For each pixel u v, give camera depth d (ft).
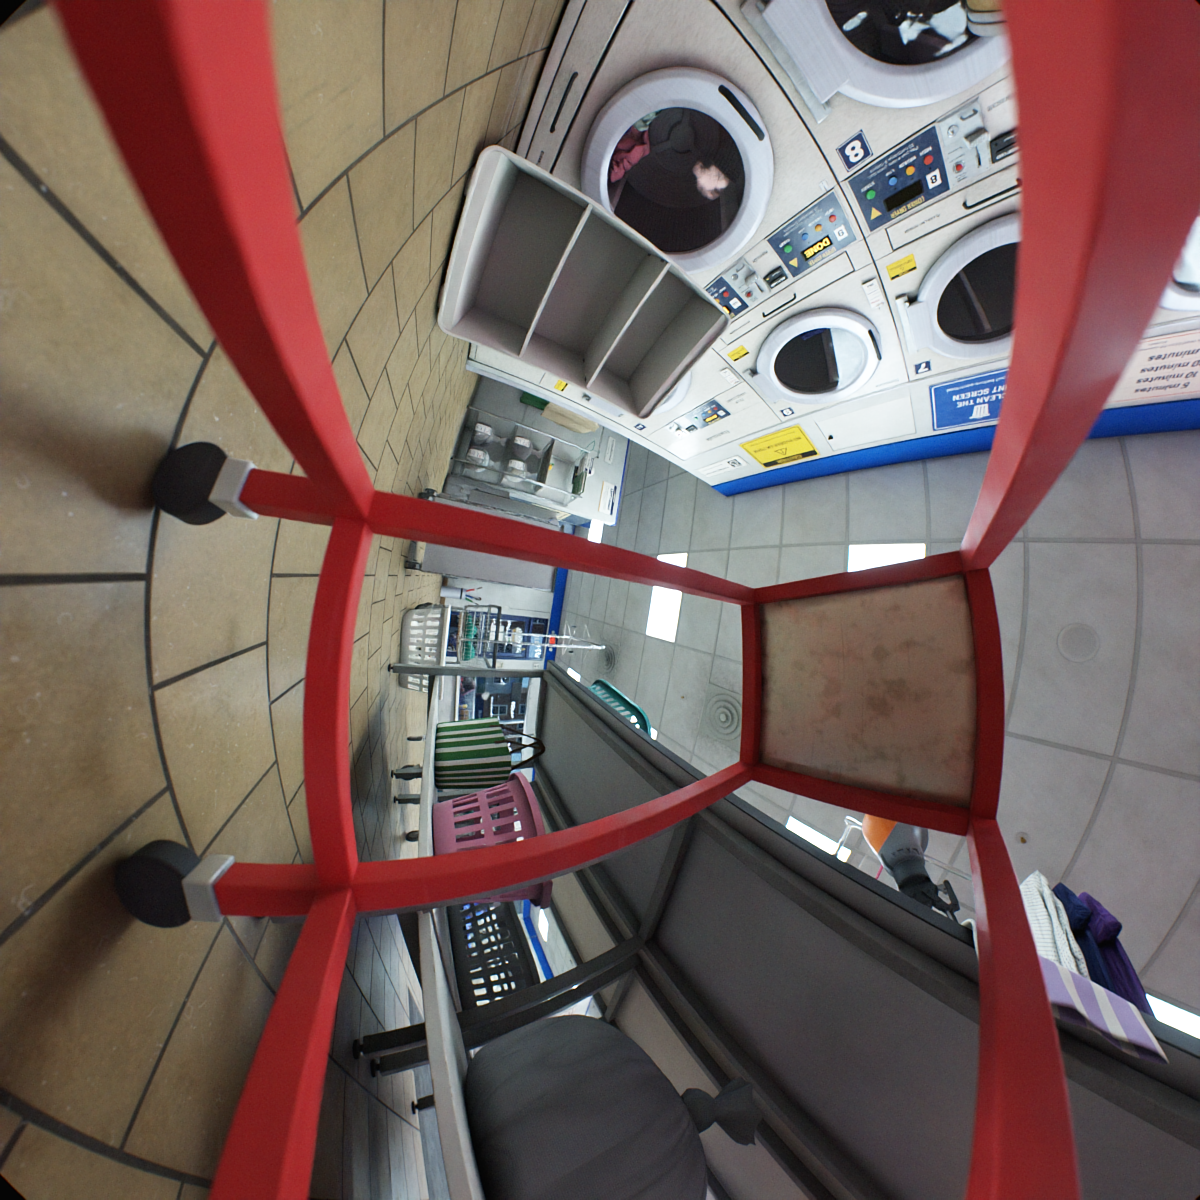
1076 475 1.729
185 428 0.298
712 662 9.405
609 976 1.708
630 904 2.298
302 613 1.160
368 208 0.472
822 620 1.292
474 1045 0.870
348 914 0.338
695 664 10.065
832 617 1.247
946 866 1.636
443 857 0.606
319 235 0.378
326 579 0.522
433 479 5.204
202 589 0.469
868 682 1.046
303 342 0.177
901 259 1.339
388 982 1.358
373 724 2.755
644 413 3.361
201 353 0.257
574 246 2.009
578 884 3.267
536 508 5.425
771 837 1.393
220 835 0.406
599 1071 0.401
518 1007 1.096
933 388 2.688
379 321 1.064
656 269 1.863
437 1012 0.424
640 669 12.786
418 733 8.195
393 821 3.361
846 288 1.978
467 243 1.351
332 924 0.286
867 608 1.099
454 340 2.945
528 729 21.270
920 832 1.247
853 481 5.875
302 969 0.172
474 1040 0.905
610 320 2.677
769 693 1.492
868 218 1.124
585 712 3.484
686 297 2.623
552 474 10.589
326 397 0.268
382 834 2.611
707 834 1.658
